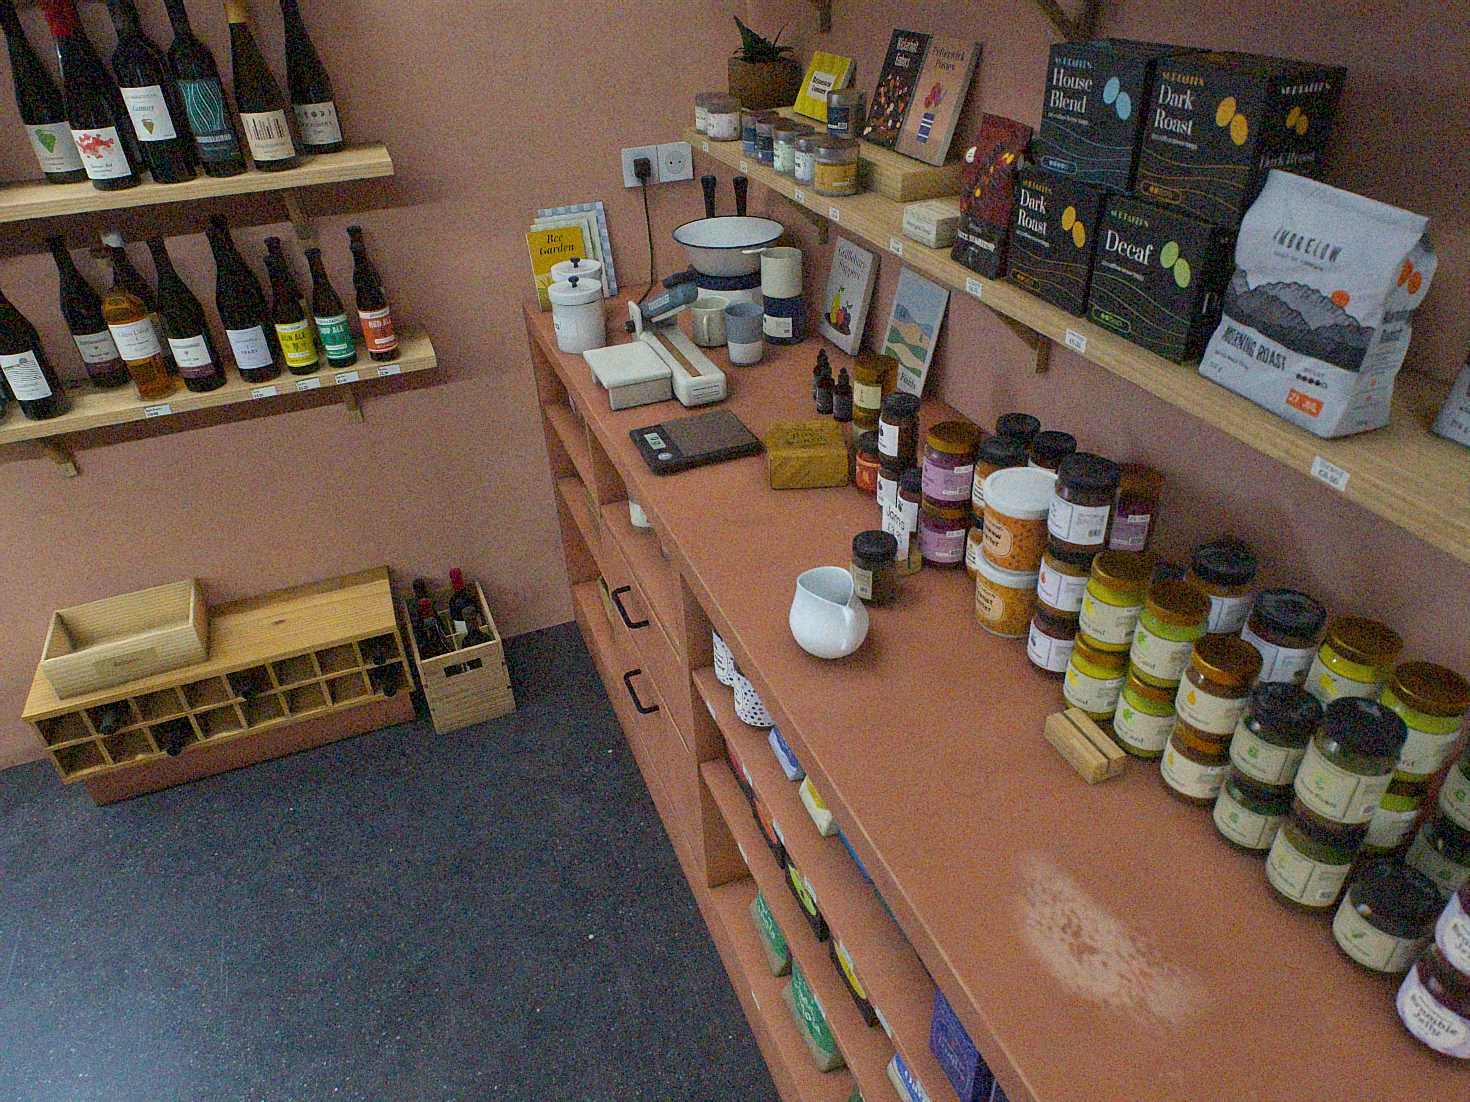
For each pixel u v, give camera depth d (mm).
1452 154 880
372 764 2408
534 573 2731
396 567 2565
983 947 865
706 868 1847
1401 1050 775
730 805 1613
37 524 2186
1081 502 1028
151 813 2303
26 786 2392
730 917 1826
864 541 1262
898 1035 1060
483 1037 1813
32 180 1859
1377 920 808
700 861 1883
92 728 2192
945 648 1208
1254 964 841
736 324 1905
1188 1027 797
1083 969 843
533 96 2120
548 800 2288
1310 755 817
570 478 2558
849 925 1176
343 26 1931
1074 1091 759
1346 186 980
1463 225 886
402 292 2224
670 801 2058
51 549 2224
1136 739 1029
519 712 2543
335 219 2098
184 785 2374
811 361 1968
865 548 1249
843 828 1032
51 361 2036
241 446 2264
